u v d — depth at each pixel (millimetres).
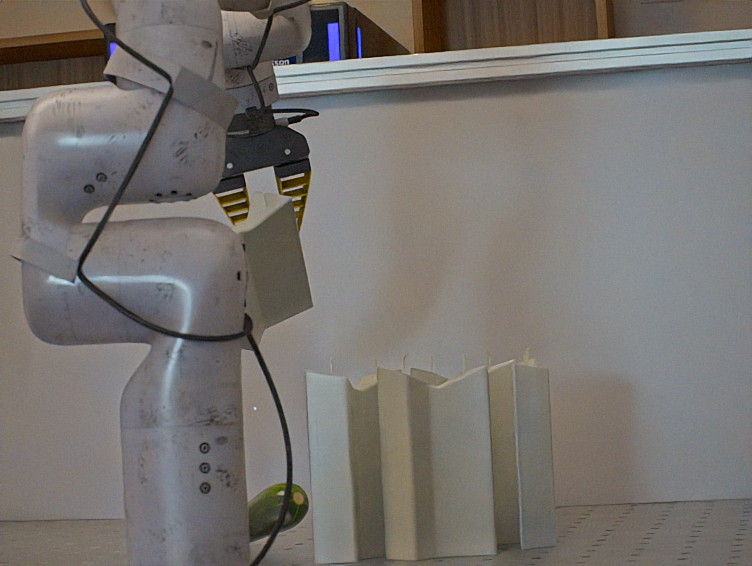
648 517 2252
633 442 2452
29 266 1403
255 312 2069
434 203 2520
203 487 1389
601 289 2467
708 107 2442
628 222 2461
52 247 1403
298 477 2551
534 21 3466
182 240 1401
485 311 2500
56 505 2628
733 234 2430
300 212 2046
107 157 1414
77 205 1437
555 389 2477
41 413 2637
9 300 2652
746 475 2418
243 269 1424
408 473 1929
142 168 1416
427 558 1933
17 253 1406
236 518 1408
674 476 2439
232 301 1409
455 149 2515
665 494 2440
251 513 2042
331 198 2551
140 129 1412
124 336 1420
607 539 2031
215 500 1394
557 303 2479
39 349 2640
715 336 2432
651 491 2445
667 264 2448
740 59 2398
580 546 1978
